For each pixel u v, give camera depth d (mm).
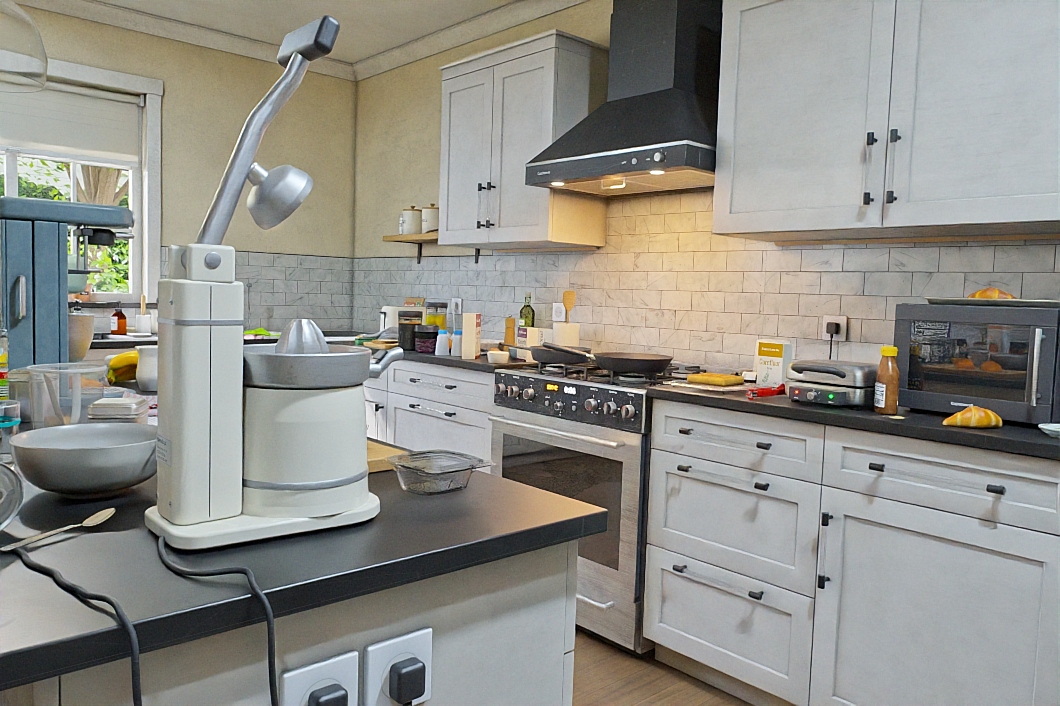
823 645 2086
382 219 4824
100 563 784
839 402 2078
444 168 3743
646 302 3285
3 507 866
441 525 949
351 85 4998
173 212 4334
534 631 1009
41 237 1645
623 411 2510
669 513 2467
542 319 3761
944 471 1858
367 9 3950
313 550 844
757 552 2236
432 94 4406
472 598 936
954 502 1837
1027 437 1750
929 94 2114
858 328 2616
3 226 1599
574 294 3540
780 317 2828
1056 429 1732
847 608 2042
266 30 4329
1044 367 1847
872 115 2222
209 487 854
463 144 3641
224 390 859
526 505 1051
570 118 3255
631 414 2512
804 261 2754
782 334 2823
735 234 2602
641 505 2544
